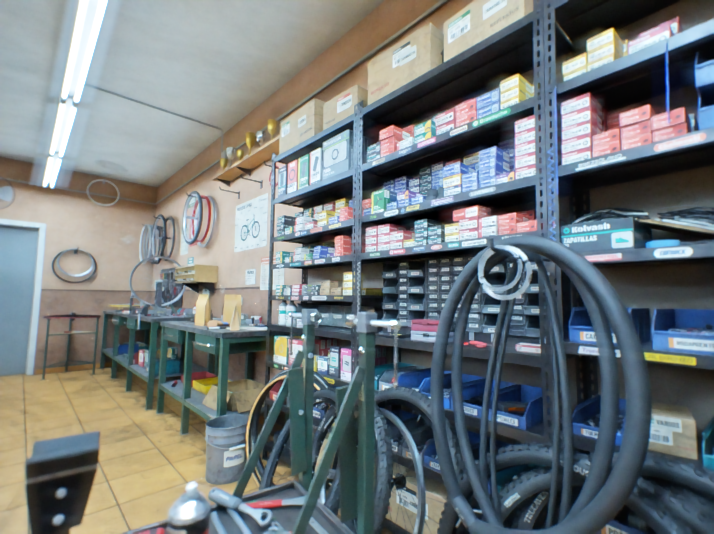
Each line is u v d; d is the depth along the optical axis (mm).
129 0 2424
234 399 2661
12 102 3729
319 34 2681
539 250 980
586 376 1390
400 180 1988
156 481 2227
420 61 1721
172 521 612
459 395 1162
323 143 2275
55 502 610
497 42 1430
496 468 1099
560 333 990
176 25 2625
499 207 1691
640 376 784
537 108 1285
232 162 4061
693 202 1212
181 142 4562
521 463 1055
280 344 2514
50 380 4913
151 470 2367
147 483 2204
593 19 1364
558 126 1516
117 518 1867
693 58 1108
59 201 5554
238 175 3869
